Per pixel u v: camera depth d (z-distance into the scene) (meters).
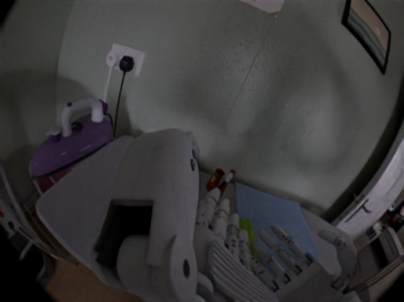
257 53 0.368
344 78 0.344
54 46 0.347
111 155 0.310
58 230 0.088
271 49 0.358
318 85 0.371
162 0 0.327
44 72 0.353
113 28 0.368
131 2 0.329
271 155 0.475
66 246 0.079
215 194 0.138
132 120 0.490
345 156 0.441
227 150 0.486
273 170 0.496
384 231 0.394
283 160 0.477
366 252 0.441
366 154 0.422
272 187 0.525
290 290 0.079
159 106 0.458
